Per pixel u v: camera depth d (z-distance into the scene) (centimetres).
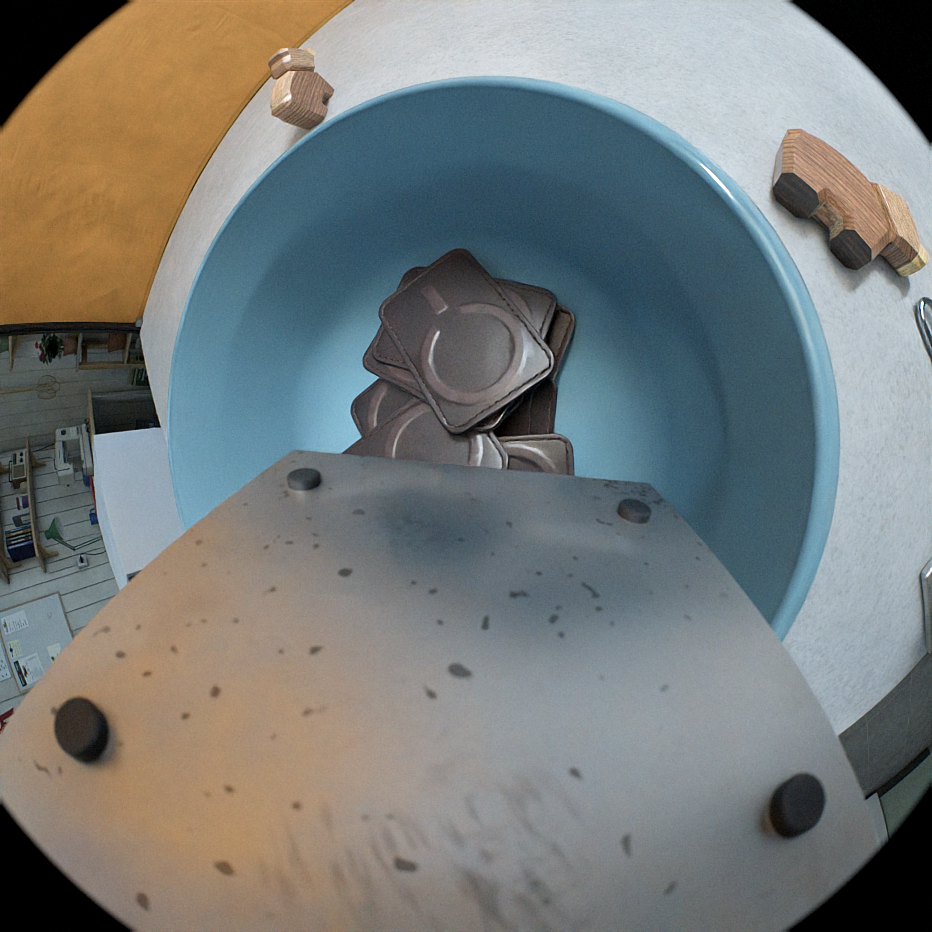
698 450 10.6
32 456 101.0
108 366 125.7
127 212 32.1
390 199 13.4
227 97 27.2
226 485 19.7
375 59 19.9
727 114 9.7
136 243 39.6
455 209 13.9
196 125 28.2
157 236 42.8
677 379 11.5
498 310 16.3
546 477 6.5
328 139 9.1
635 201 7.2
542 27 12.4
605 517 5.2
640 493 6.1
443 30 15.9
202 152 34.8
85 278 33.5
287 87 17.7
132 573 62.7
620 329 15.0
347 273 18.7
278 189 11.2
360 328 22.9
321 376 24.0
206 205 36.6
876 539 10.4
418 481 5.9
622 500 5.4
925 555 7.2
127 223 34.1
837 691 11.2
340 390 25.0
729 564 7.7
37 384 93.6
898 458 9.1
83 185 18.4
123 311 48.4
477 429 17.3
